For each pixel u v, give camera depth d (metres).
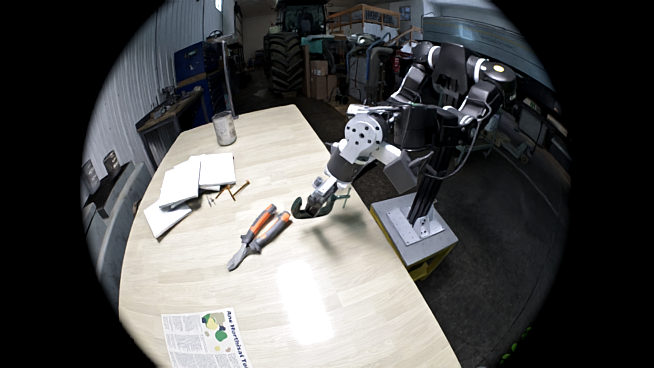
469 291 0.924
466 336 0.673
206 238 0.406
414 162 0.265
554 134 1.639
